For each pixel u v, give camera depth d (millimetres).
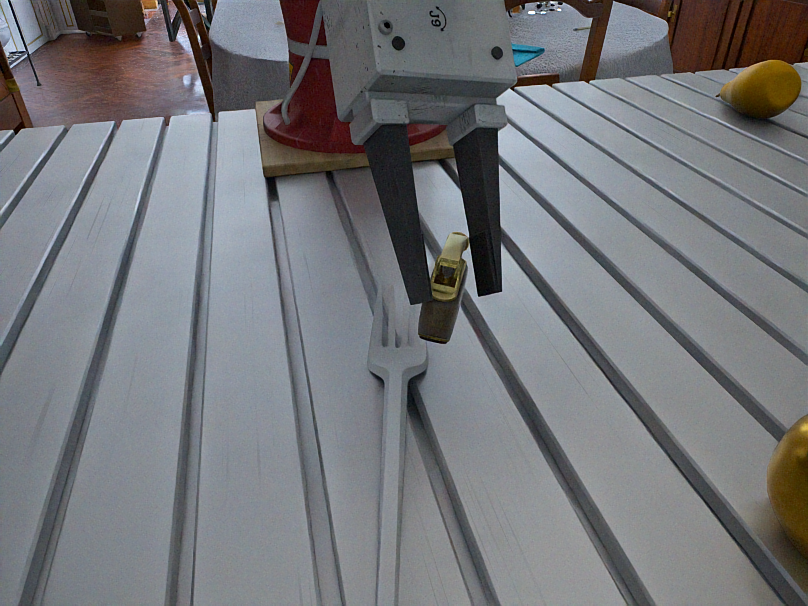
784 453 232
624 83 829
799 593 228
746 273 416
